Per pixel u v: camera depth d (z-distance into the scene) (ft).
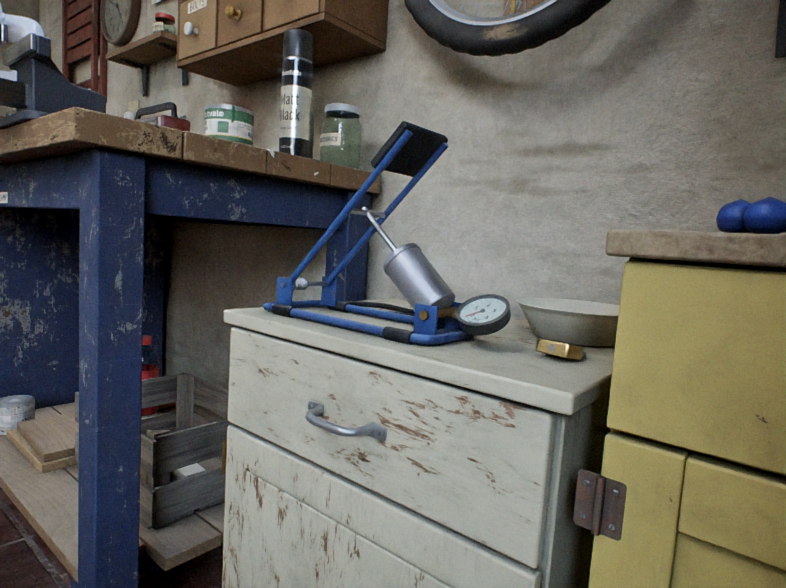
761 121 2.225
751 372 1.170
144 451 2.947
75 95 2.671
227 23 3.728
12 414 4.117
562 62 2.771
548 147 2.838
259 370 2.325
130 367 2.437
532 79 2.883
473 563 1.631
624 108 2.579
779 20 2.164
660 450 1.302
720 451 1.214
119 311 2.369
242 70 4.185
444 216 3.294
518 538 1.527
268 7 3.420
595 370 1.714
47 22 7.758
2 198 3.269
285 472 2.230
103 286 2.303
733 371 1.192
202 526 3.031
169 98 5.489
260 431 2.337
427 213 3.378
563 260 2.806
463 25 2.728
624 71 2.573
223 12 3.755
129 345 2.422
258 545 2.356
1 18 4.997
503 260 3.038
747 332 1.172
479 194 3.125
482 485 1.600
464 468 1.640
